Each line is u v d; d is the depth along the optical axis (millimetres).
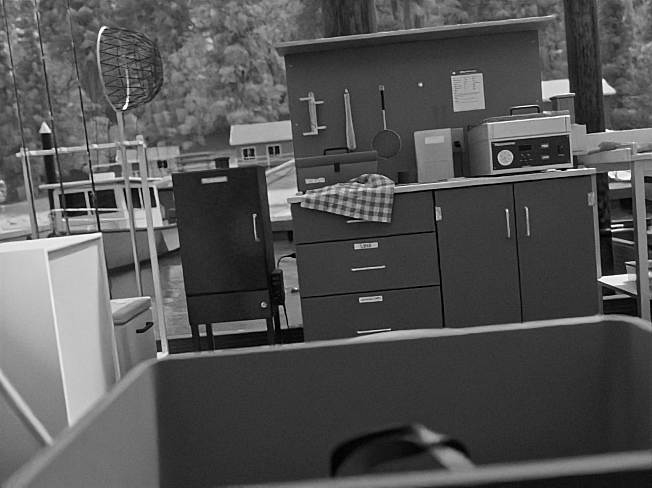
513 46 3232
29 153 3252
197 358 1013
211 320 2998
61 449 674
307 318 2799
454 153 3290
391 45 3245
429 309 2783
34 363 1830
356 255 2768
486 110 3266
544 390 998
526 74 3244
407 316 2788
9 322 1813
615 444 989
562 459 999
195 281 2978
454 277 2767
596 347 994
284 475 1012
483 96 3256
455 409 1003
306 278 2782
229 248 2959
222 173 2926
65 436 707
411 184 2839
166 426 1002
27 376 1831
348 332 2801
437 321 2788
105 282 2466
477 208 2736
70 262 2079
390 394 1005
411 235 2754
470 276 2765
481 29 3109
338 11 3588
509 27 3121
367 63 3256
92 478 733
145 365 984
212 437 1015
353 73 3263
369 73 3261
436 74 3254
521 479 518
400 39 3166
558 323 996
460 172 3299
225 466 1015
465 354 1001
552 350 996
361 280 2778
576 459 998
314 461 1011
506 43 3231
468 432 1003
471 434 1002
